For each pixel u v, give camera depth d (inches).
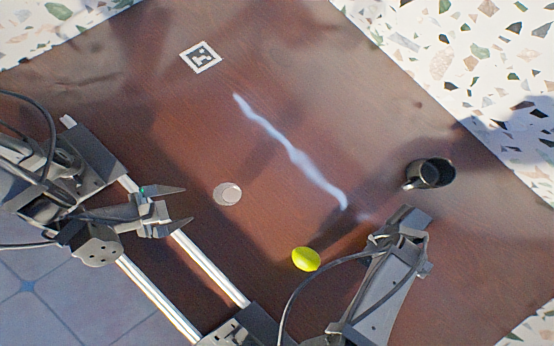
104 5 35.28
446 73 33.84
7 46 33.25
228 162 35.50
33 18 32.11
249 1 38.54
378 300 20.39
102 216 22.09
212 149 35.61
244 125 36.25
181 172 35.01
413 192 36.33
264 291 33.73
